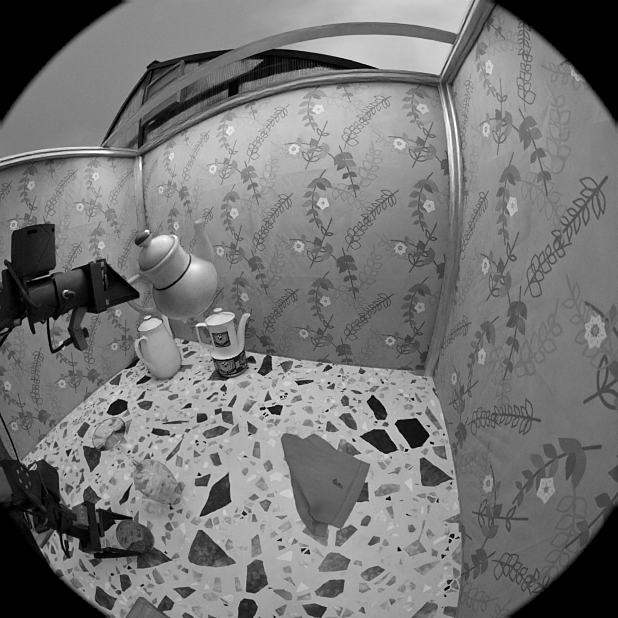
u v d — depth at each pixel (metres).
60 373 0.383
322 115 0.413
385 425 0.469
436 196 0.432
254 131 0.471
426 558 0.160
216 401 0.566
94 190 0.439
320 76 0.339
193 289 0.333
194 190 0.594
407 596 0.099
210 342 0.859
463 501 0.231
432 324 0.573
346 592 0.132
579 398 0.082
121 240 0.625
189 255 0.347
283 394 0.598
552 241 0.137
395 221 0.492
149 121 0.560
